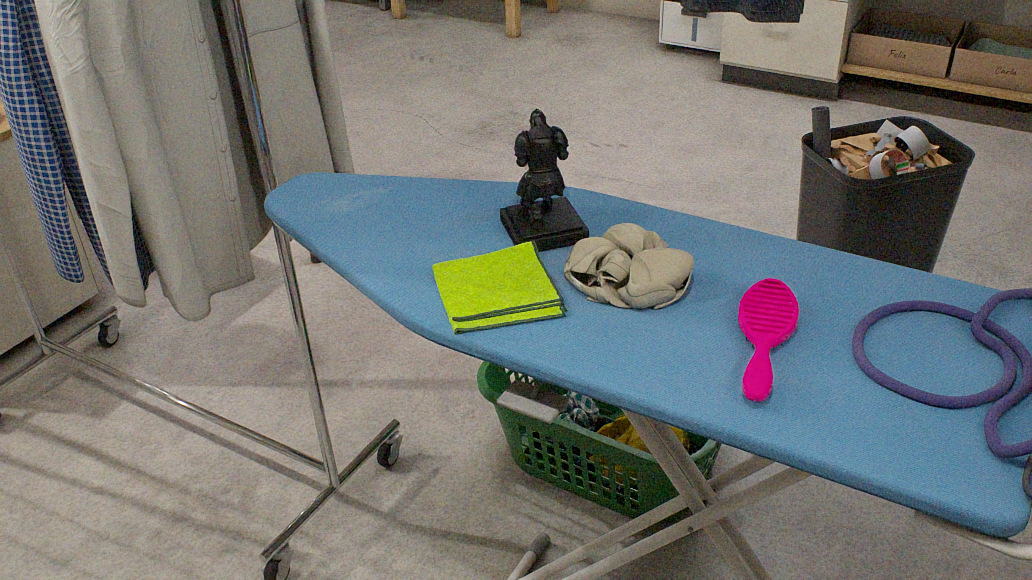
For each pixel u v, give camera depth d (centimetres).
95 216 145.7
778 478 122.9
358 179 152.2
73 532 209.9
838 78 379.2
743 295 117.5
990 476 94.0
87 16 129.9
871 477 95.1
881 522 203.6
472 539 204.4
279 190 150.2
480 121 382.9
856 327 113.4
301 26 173.9
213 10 157.1
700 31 424.6
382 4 503.6
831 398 104.6
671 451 138.7
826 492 211.4
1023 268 281.6
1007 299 116.9
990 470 94.7
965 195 318.9
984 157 341.2
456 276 126.2
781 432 100.5
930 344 111.8
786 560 196.4
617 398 107.7
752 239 132.7
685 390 106.7
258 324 273.0
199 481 221.8
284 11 160.9
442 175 345.2
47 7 127.8
